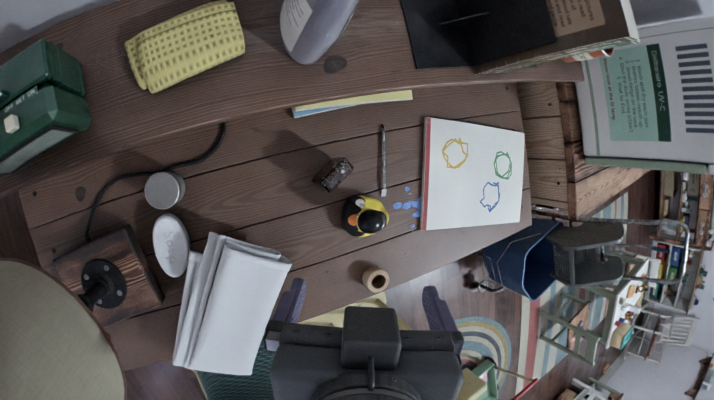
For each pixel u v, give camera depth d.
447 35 0.323
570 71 0.431
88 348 0.156
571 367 2.492
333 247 0.508
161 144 0.382
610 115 0.530
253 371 0.871
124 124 0.213
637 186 2.587
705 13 0.341
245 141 0.432
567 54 0.247
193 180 0.409
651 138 0.452
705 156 0.346
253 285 0.399
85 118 0.180
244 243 0.402
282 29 0.238
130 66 0.206
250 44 0.247
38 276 0.149
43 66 0.121
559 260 1.246
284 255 0.477
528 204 0.688
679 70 0.348
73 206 0.333
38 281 0.146
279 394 0.152
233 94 0.249
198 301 0.383
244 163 0.436
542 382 2.262
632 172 0.807
